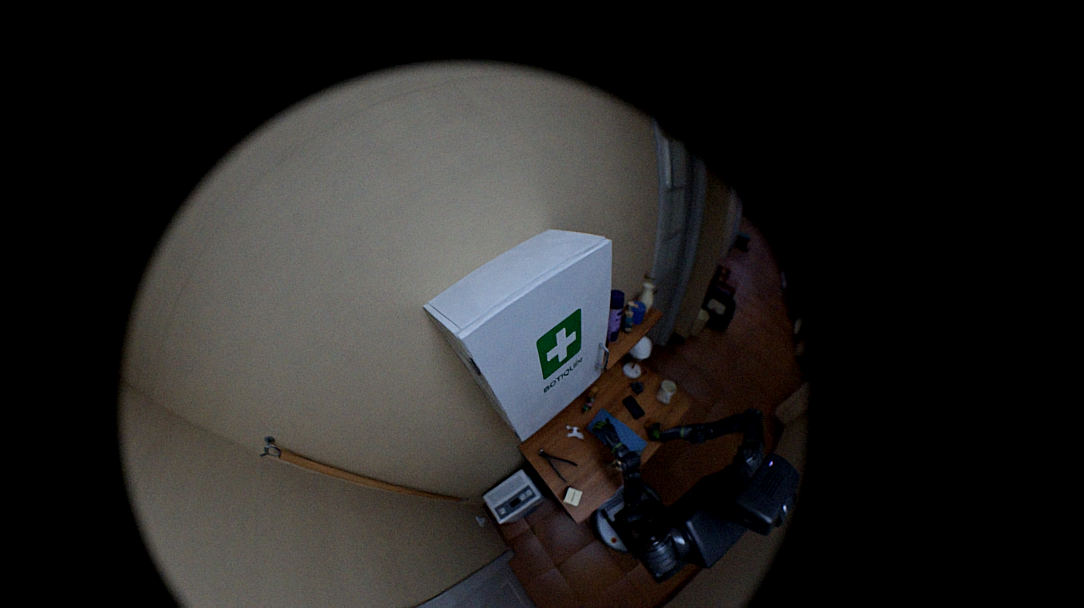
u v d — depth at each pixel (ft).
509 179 0.789
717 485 0.950
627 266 1.739
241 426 0.994
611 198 1.035
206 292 0.457
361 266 0.867
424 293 1.147
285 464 1.405
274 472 1.250
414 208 0.766
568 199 0.980
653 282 2.172
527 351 1.134
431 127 0.447
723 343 3.826
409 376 1.525
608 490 2.450
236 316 0.639
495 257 1.163
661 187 0.947
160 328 0.329
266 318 0.754
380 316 1.116
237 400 0.887
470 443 2.653
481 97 0.336
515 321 0.942
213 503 0.639
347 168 0.478
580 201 1.011
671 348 4.933
